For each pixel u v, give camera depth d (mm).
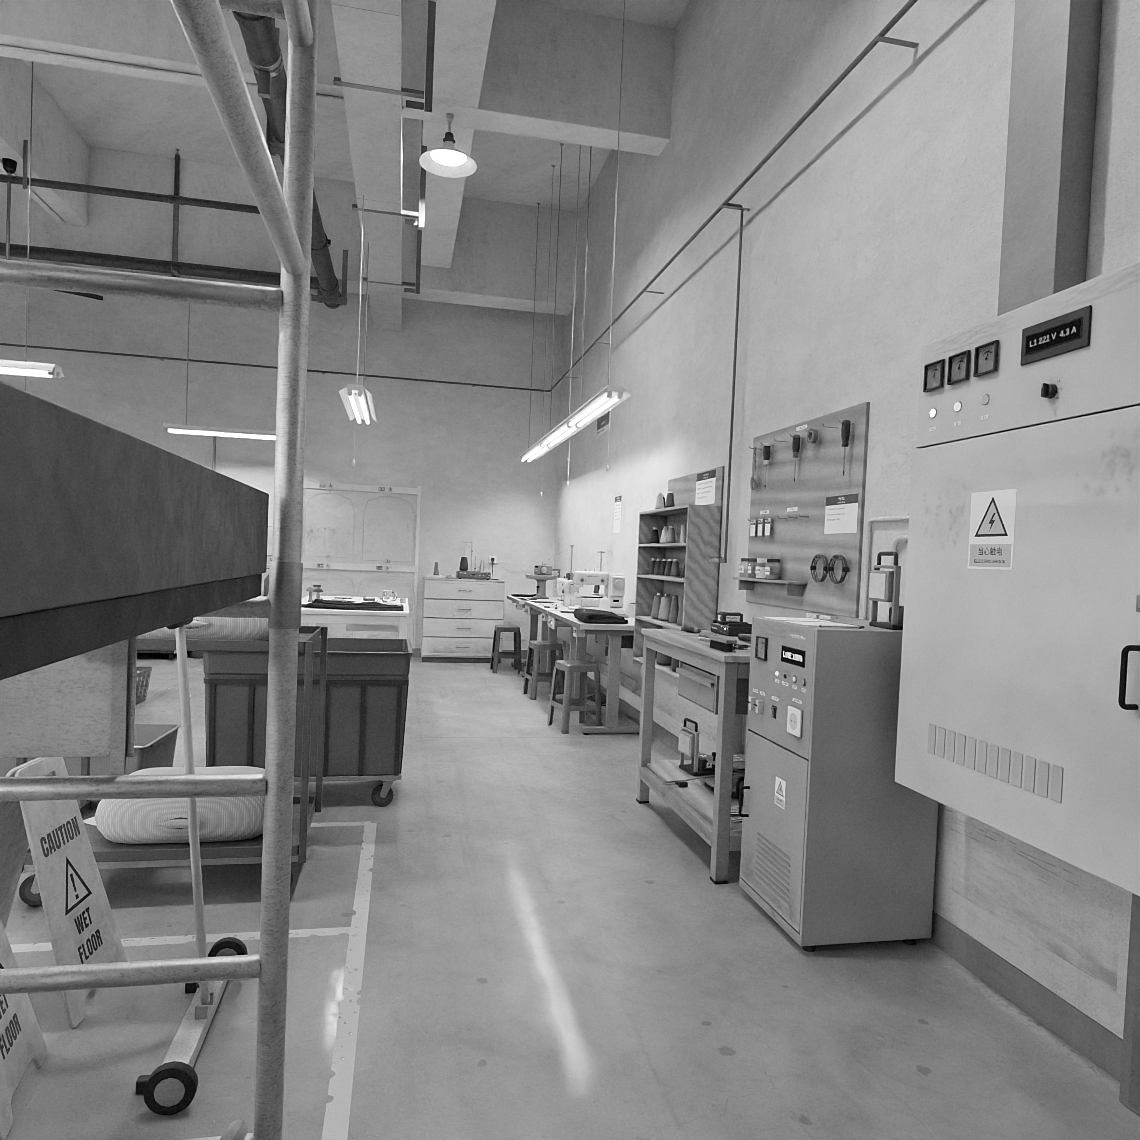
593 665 5493
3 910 2134
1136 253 1945
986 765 2041
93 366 8185
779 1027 2070
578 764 4615
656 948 2464
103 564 535
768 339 3925
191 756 1906
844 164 3287
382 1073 1822
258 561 1113
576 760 4704
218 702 3496
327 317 8636
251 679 3513
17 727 1167
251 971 1214
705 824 3091
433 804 3774
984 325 2107
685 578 4373
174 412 8358
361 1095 1746
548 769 4479
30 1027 1787
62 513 468
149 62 4927
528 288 8471
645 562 5281
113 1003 2051
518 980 2245
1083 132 2067
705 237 4822
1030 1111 1786
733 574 4238
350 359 8700
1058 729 1823
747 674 2969
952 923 2496
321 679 3173
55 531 459
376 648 4183
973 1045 2027
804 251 3596
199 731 5025
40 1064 1789
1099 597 1729
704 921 2664
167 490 674
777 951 2478
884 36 2797
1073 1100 1830
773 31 3994
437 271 8271
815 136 3534
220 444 8461
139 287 1149
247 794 1207
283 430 1192
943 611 2223
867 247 3098
